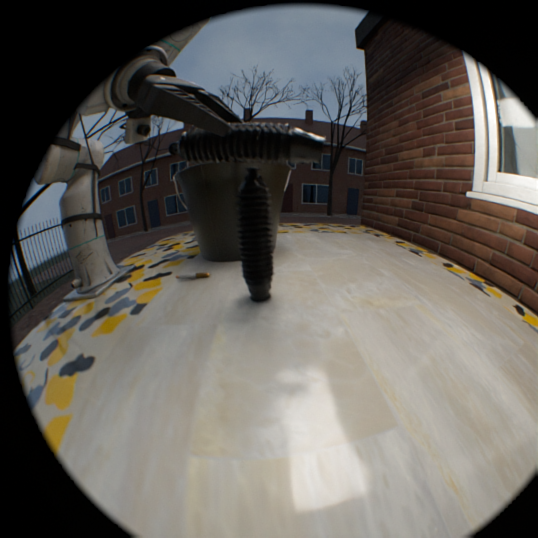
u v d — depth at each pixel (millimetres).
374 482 74
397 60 417
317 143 137
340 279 347
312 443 103
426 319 233
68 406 66
